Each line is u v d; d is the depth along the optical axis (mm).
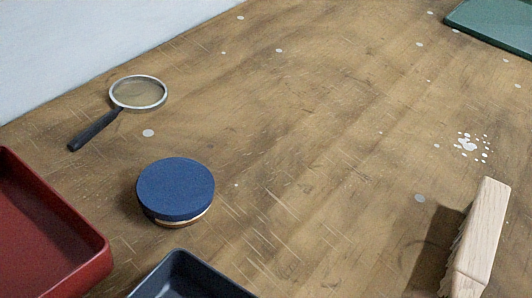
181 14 848
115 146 619
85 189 562
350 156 665
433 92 810
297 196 598
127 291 476
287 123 699
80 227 490
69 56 683
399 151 687
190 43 820
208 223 550
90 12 676
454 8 1069
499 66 905
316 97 755
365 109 750
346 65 836
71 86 714
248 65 795
